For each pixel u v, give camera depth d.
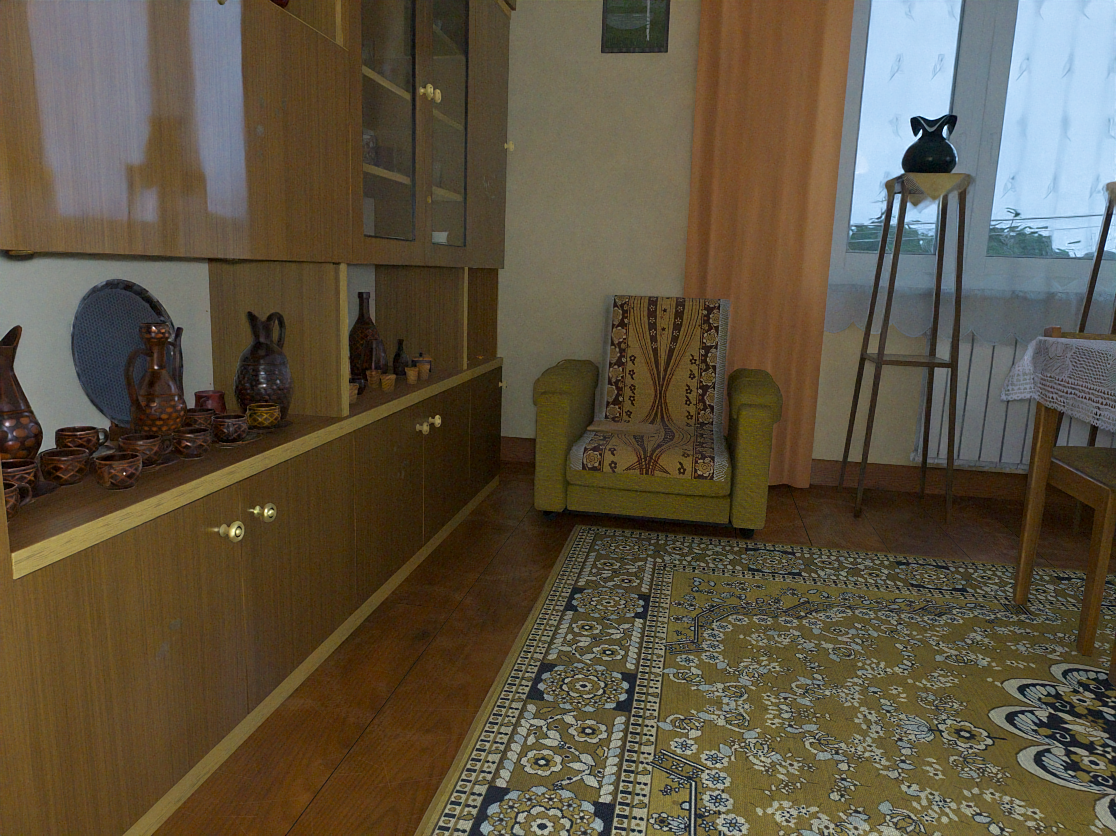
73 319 1.387
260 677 1.479
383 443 1.993
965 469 3.309
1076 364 1.876
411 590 2.148
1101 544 1.833
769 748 1.473
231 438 1.449
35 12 0.900
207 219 1.234
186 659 1.254
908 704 1.644
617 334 3.090
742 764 1.422
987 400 3.158
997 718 1.602
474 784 1.341
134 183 1.073
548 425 2.609
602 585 2.213
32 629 0.952
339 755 1.417
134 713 1.141
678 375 3.039
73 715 1.026
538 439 2.625
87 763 1.056
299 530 1.591
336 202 1.658
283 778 1.348
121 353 1.509
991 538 2.763
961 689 1.712
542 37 3.324
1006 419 3.156
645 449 2.527
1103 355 1.754
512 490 3.155
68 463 1.173
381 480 1.996
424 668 1.734
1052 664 1.840
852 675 1.756
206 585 1.293
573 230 3.437
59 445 1.305
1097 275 2.914
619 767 1.401
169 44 1.123
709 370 3.021
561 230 3.446
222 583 1.338
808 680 1.728
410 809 1.282
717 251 3.188
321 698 1.600
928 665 1.815
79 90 0.970
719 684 1.698
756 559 2.460
